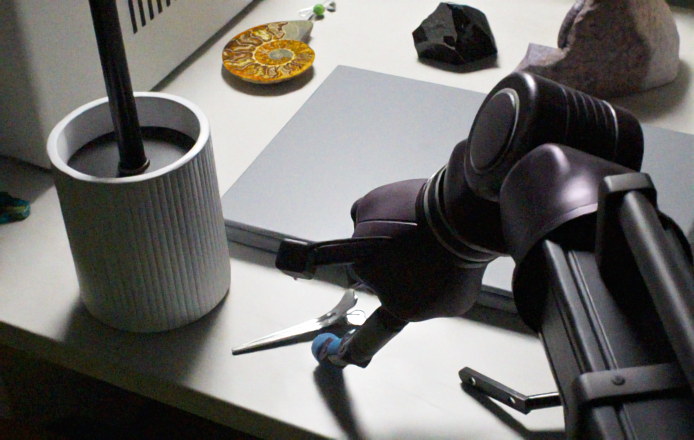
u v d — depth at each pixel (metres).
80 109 0.953
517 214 0.665
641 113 1.138
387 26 1.273
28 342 0.985
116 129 0.914
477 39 1.199
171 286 0.941
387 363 0.929
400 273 0.808
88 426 1.298
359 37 1.261
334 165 1.070
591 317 0.587
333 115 1.123
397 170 1.059
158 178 0.888
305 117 1.124
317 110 1.131
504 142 0.698
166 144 0.956
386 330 0.837
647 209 0.567
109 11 0.859
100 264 0.933
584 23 1.108
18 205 1.084
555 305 0.611
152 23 1.172
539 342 0.935
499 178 0.698
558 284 0.604
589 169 0.655
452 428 0.879
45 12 1.046
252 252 1.030
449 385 0.909
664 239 0.552
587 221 0.631
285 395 0.912
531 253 0.640
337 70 1.176
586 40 1.113
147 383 0.942
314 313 0.973
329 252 0.799
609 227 0.587
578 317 0.585
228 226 1.031
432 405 0.896
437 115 1.114
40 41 1.050
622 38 1.122
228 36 1.277
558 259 0.615
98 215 0.903
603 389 0.537
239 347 0.946
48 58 1.063
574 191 0.644
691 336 0.507
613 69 1.135
